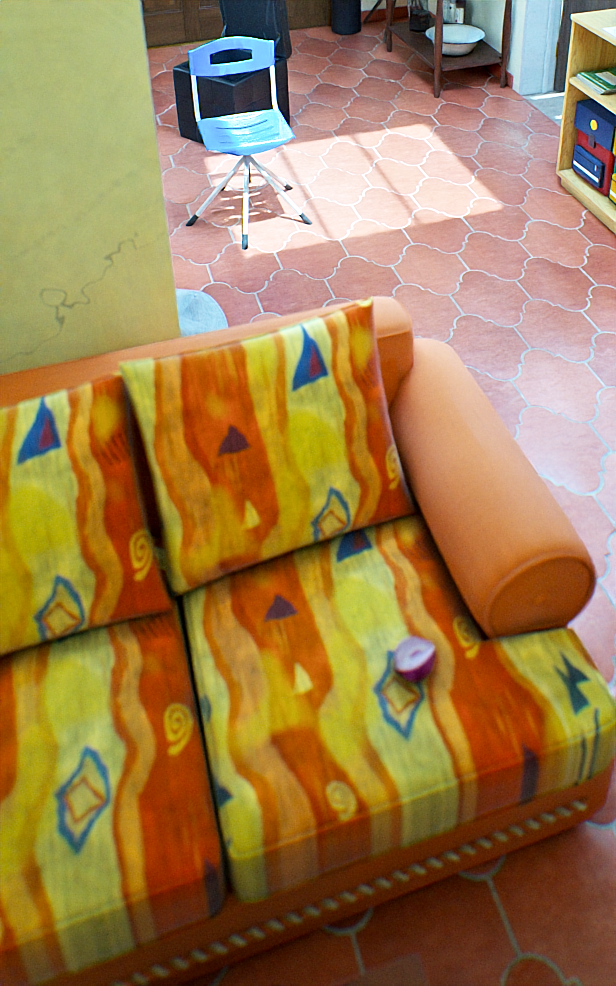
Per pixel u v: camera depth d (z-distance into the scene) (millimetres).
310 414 1833
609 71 3919
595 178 3935
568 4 4886
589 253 3689
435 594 1801
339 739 1551
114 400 1808
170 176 4318
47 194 1935
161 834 1433
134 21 1831
